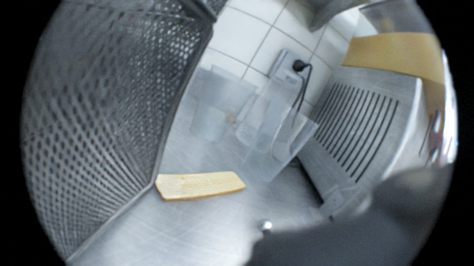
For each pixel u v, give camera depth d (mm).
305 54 396
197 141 235
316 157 294
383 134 145
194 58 78
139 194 93
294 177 291
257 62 408
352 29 343
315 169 279
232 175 189
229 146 276
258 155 304
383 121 151
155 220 90
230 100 440
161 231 84
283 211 178
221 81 421
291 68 375
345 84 278
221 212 135
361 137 193
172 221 98
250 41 386
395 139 119
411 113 93
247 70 417
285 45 388
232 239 110
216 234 108
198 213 121
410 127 95
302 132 391
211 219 122
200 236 99
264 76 423
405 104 106
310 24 357
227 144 279
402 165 116
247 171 231
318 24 311
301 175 318
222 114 427
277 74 382
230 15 354
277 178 255
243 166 238
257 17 357
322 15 286
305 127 387
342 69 301
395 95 130
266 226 122
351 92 250
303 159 335
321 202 236
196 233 100
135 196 89
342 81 291
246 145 319
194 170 173
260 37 381
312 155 310
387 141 134
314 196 254
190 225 104
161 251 68
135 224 75
